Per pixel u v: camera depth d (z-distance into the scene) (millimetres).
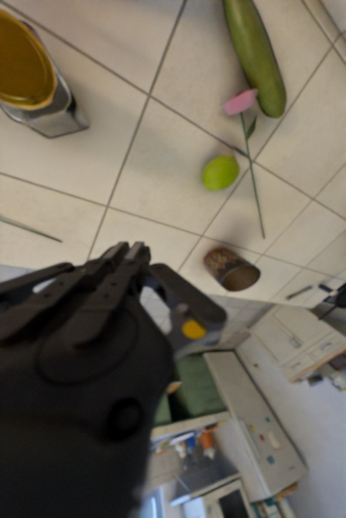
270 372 2309
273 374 2269
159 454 1742
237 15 186
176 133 253
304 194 375
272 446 1708
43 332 60
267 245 437
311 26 222
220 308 69
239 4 181
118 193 281
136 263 104
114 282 79
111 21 182
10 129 209
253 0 197
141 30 190
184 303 72
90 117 221
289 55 233
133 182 277
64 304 73
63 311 69
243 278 383
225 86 235
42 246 300
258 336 2266
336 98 278
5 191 243
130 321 64
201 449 1897
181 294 78
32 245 295
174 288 82
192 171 289
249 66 212
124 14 181
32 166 235
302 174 343
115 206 291
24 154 226
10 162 227
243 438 1697
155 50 201
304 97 266
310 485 1652
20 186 244
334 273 601
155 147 257
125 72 205
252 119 266
